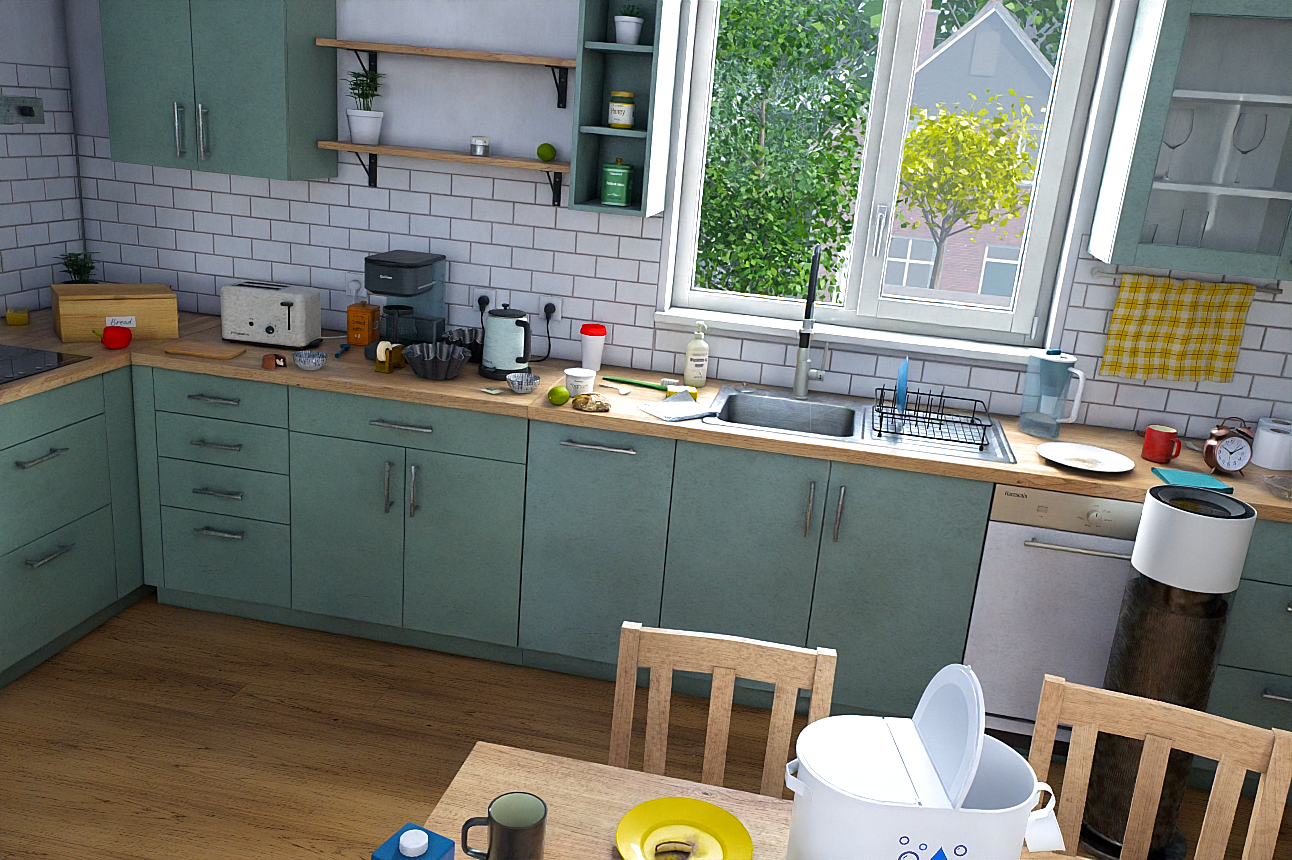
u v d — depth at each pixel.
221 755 2.945
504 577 3.372
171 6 3.352
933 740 1.436
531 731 3.167
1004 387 3.494
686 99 3.519
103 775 2.829
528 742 3.112
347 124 3.698
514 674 3.469
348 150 3.511
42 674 3.265
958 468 2.976
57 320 3.483
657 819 1.619
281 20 3.295
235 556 3.549
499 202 3.661
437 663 3.498
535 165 3.402
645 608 3.304
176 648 3.465
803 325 3.255
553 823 1.608
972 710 1.356
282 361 3.368
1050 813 1.446
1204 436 3.415
